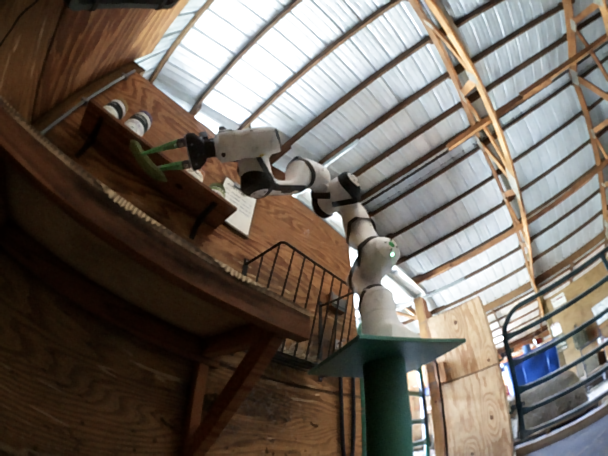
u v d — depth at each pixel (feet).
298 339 2.101
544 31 6.692
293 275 4.828
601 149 8.514
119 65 4.037
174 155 4.023
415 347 1.938
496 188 13.441
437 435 5.411
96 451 1.271
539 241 14.061
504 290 16.739
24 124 0.988
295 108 9.972
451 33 5.500
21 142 0.953
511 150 12.080
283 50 7.859
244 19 6.680
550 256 14.275
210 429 1.843
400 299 14.622
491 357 5.722
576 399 3.578
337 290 5.649
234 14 6.467
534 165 11.949
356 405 4.164
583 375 7.817
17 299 1.441
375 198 15.946
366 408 1.901
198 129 4.800
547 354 5.507
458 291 17.807
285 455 2.665
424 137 12.330
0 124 0.826
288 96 9.464
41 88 2.047
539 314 17.874
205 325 2.524
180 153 4.149
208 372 2.718
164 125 4.134
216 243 3.867
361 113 10.627
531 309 17.966
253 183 2.512
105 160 2.954
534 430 3.521
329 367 2.280
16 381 1.053
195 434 1.920
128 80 3.854
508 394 17.277
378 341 1.799
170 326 2.576
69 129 2.610
